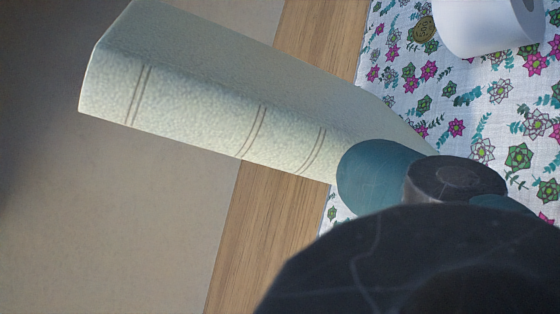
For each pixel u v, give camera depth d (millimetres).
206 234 549
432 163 106
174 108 125
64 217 451
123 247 491
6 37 403
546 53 172
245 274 444
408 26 291
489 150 196
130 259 496
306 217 358
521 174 173
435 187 93
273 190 439
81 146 461
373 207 111
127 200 493
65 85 447
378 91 307
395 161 111
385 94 297
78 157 460
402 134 217
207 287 551
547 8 174
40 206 435
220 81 135
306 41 470
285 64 225
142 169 502
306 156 152
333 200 324
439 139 233
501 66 200
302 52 472
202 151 543
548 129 164
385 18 323
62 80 445
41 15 424
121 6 477
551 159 159
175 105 124
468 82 221
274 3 590
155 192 512
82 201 463
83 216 464
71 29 446
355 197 118
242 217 501
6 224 412
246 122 136
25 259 424
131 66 115
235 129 136
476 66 218
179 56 137
